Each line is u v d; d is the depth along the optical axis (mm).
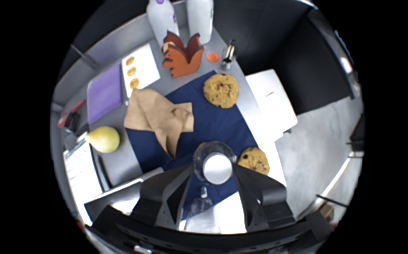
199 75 267
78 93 252
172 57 195
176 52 185
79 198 201
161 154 239
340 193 988
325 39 280
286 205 54
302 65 501
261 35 459
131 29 213
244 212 87
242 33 422
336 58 272
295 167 1035
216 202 229
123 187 133
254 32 429
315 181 1016
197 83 263
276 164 246
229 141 248
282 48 586
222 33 395
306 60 457
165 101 210
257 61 727
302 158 1050
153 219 51
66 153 217
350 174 1035
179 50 185
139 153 237
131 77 261
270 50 621
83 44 157
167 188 70
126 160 235
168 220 67
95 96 241
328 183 1013
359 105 1268
